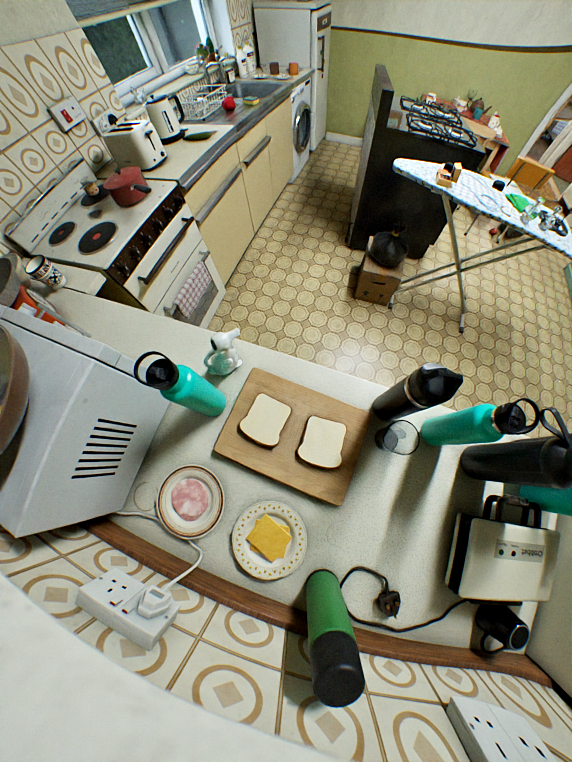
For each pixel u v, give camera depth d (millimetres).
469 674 328
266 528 487
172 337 648
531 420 1430
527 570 378
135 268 874
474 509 500
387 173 1246
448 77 1430
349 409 558
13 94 549
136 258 861
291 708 227
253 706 217
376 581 463
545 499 424
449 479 523
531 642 386
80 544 394
